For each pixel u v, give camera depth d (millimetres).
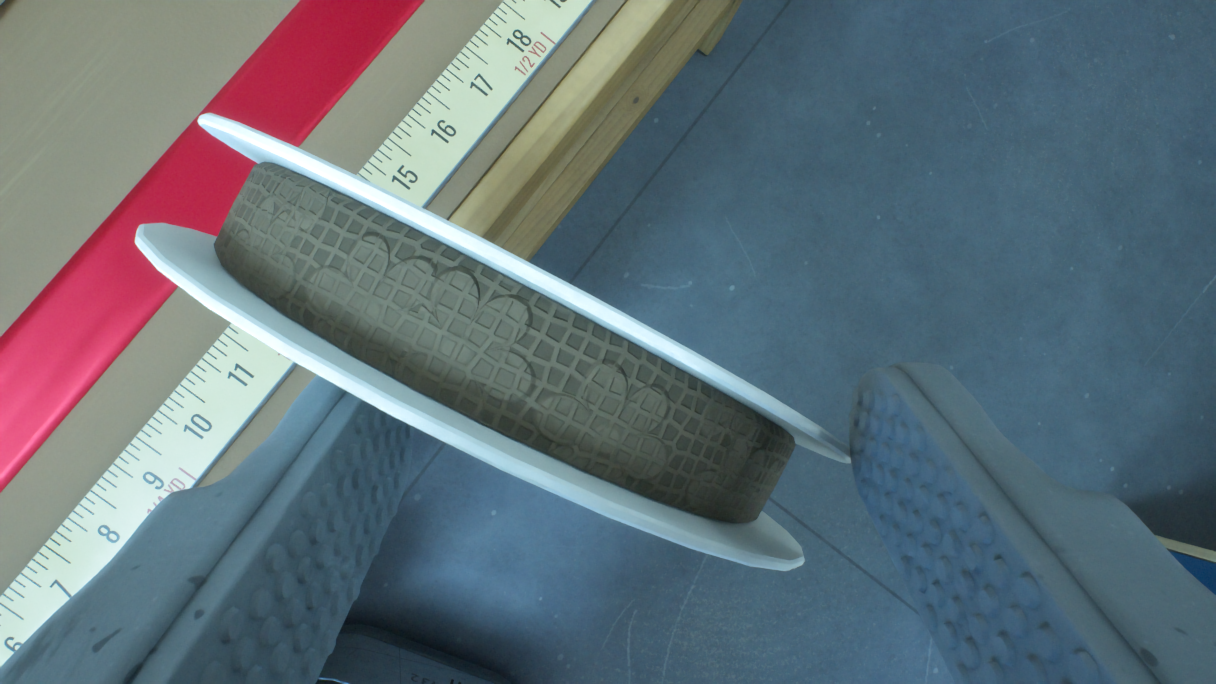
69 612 58
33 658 54
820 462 1214
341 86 263
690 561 1177
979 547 70
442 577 1126
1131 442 1289
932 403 88
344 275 89
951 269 1262
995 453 77
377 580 1113
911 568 87
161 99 255
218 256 110
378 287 87
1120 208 1311
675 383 94
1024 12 1306
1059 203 1296
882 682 1208
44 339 246
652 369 92
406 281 87
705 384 98
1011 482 71
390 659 981
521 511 1147
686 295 1199
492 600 1134
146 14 256
